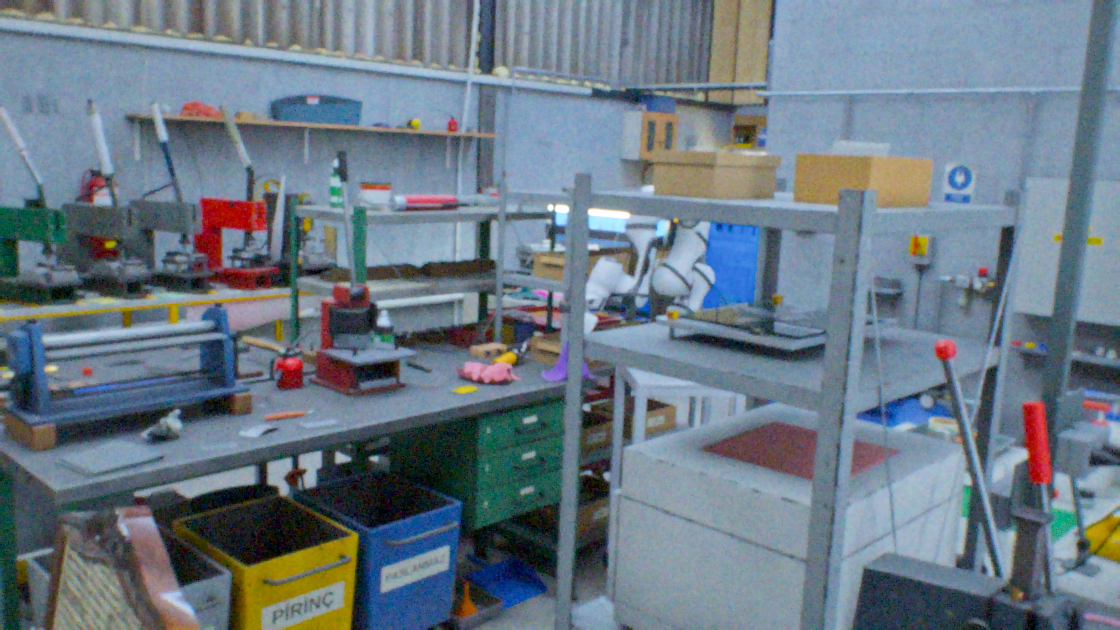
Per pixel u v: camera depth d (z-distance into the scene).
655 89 8.814
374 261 7.273
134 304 5.053
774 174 1.583
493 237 8.121
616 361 1.519
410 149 7.364
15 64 5.337
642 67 9.254
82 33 5.526
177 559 2.691
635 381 3.307
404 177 7.362
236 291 5.528
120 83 5.754
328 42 6.758
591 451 3.779
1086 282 4.231
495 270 3.992
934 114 4.798
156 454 2.299
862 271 1.228
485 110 7.815
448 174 7.669
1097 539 1.951
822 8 5.165
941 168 4.797
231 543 2.952
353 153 7.000
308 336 6.949
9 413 2.430
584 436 3.732
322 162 6.825
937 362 1.498
